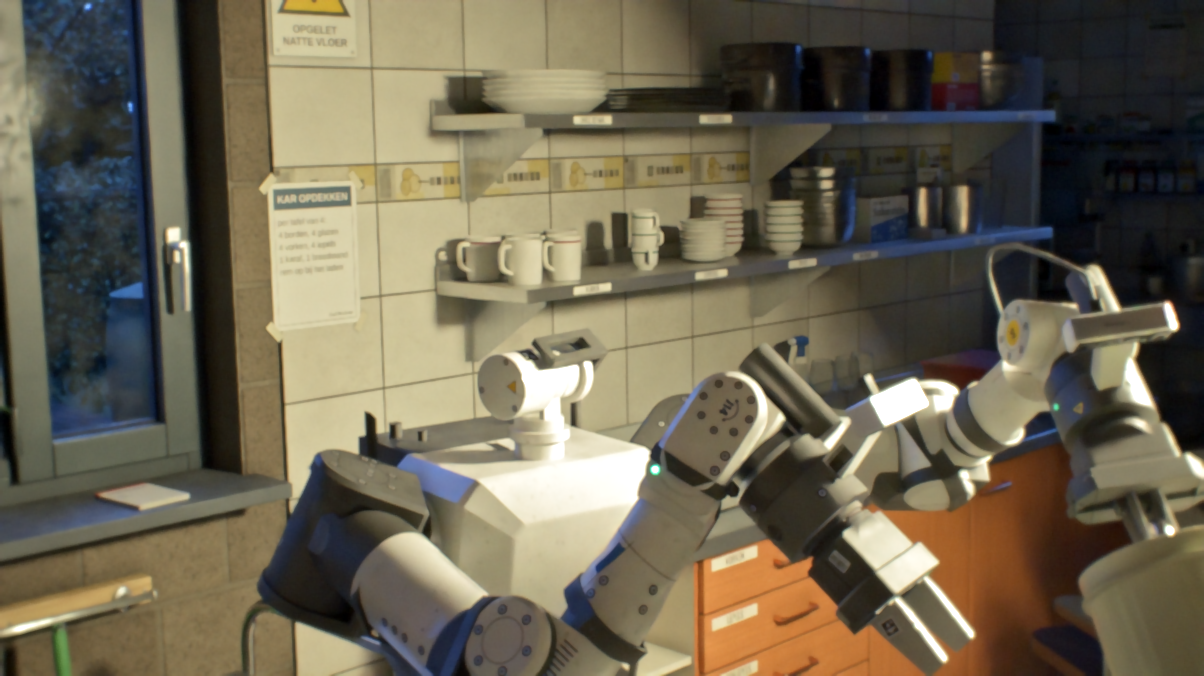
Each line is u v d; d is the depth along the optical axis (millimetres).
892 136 4402
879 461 1628
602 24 3504
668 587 1204
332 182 2996
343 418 3066
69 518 2595
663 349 3756
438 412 3247
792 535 1175
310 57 2935
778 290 3929
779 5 3971
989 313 4886
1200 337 6614
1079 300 1400
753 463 1199
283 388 2954
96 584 2696
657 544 1192
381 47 3056
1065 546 4180
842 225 3847
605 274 3291
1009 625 3986
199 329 2944
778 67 3586
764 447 1199
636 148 3624
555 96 3072
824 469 1182
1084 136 7355
